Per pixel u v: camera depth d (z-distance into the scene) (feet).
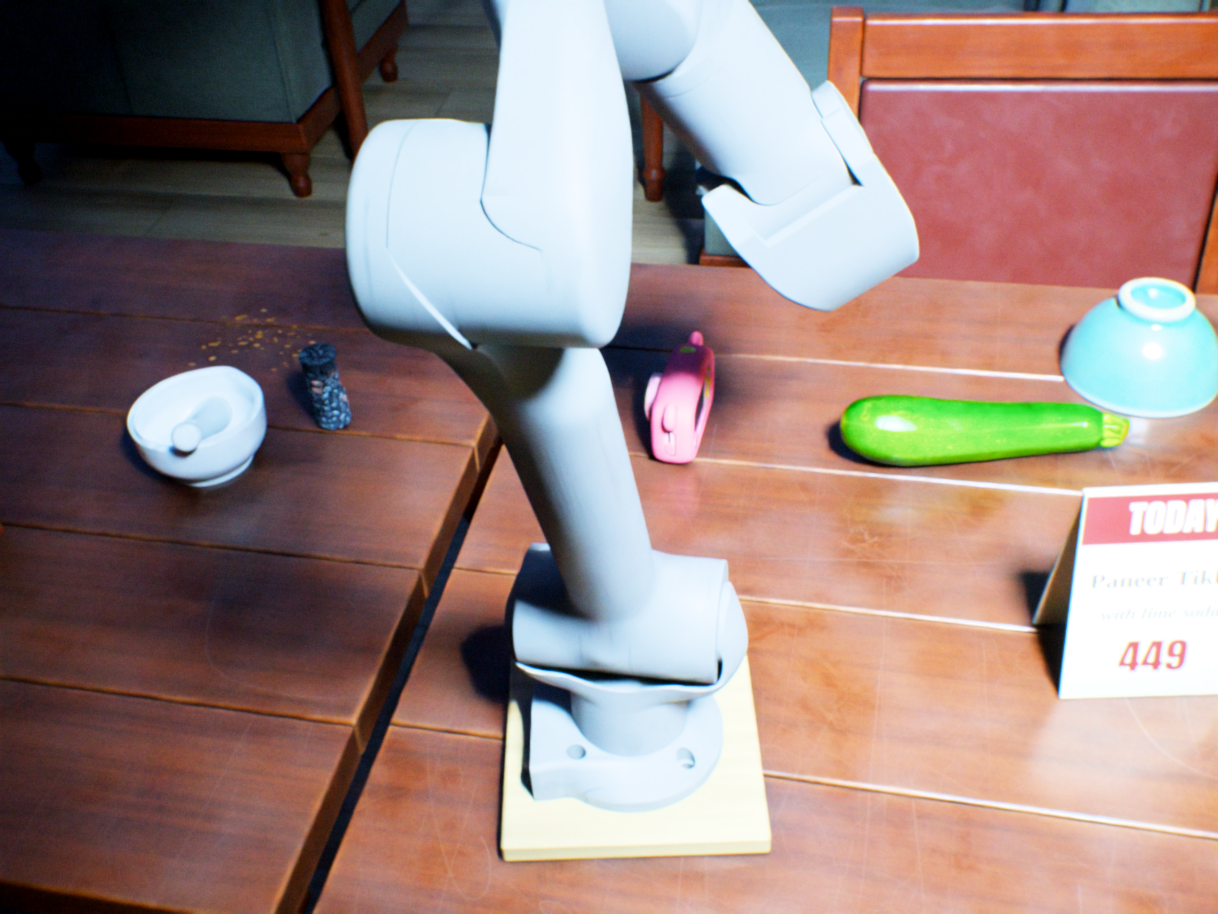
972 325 3.571
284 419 3.450
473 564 2.981
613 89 1.233
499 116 1.196
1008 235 4.545
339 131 10.479
